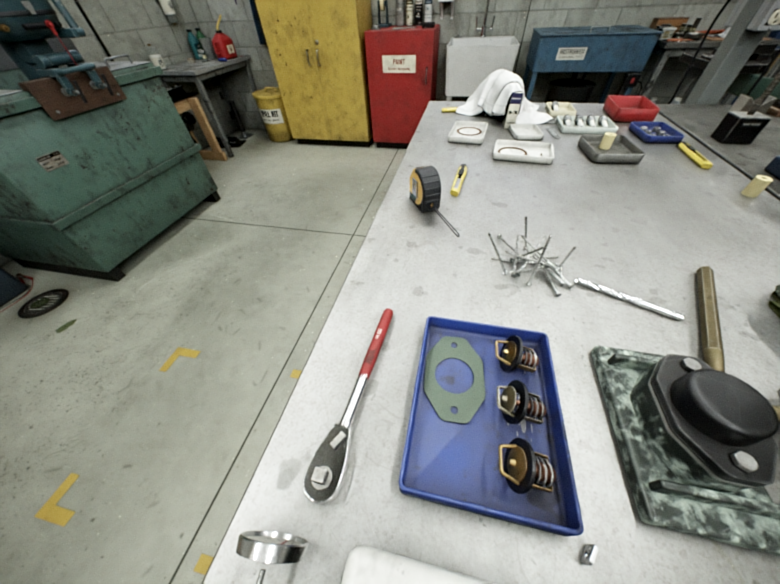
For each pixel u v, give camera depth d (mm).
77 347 1425
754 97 961
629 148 646
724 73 826
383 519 216
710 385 205
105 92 1532
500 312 348
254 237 2026
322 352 318
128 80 1632
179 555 877
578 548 201
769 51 1007
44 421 1176
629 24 2363
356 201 2326
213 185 2316
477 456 240
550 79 2718
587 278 383
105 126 1572
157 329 1486
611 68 2154
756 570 191
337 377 297
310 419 268
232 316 1529
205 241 2013
